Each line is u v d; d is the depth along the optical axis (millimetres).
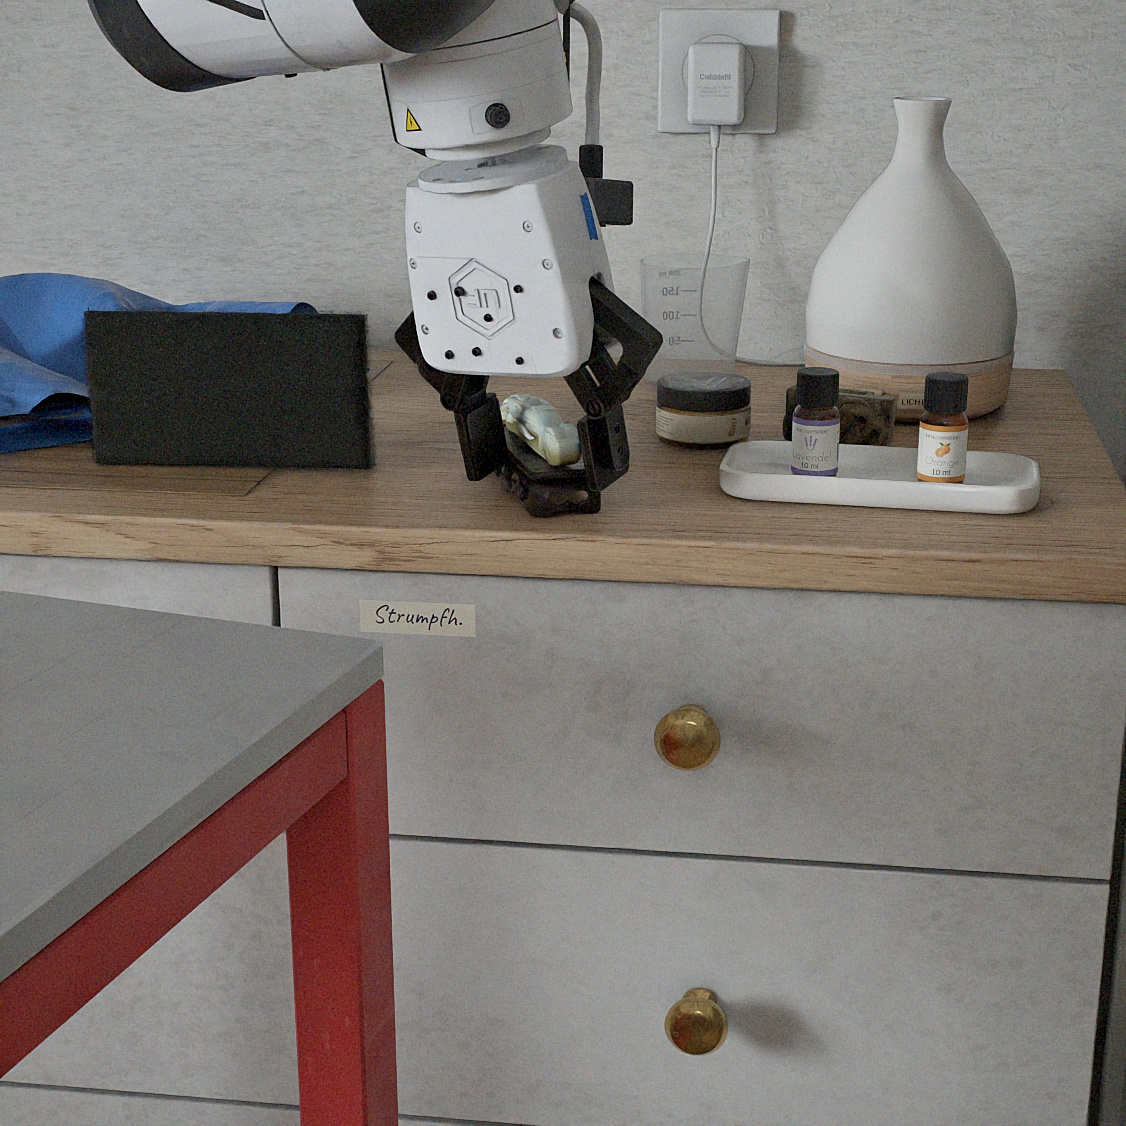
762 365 1345
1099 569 924
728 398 1107
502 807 1024
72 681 698
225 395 1064
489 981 1058
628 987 1046
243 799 648
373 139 1374
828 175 1335
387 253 1398
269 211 1401
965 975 1015
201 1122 1115
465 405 1007
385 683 1012
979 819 986
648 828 1015
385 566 977
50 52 1388
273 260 1412
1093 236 1322
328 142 1379
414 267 964
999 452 1050
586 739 1005
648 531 964
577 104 1345
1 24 1387
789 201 1344
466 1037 1071
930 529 966
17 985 534
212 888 634
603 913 1035
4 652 726
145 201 1412
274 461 1073
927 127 1162
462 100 886
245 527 982
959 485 987
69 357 1269
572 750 1008
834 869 1007
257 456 1073
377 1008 771
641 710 995
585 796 1015
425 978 1063
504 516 990
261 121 1381
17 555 1020
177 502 1016
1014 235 1329
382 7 788
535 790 1018
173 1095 1118
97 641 738
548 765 1012
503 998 1060
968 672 963
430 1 796
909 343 1151
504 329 946
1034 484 989
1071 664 954
